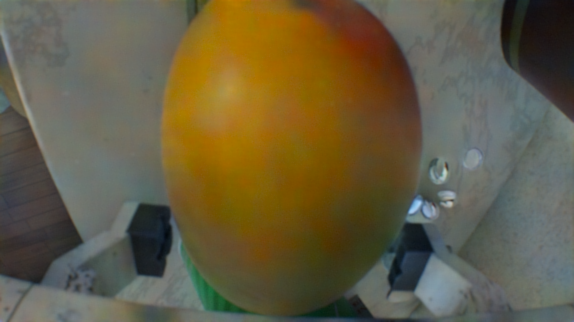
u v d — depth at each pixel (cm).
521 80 29.8
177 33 13.0
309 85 7.0
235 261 9.5
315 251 8.5
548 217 44.1
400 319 7.8
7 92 18.2
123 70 12.8
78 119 13.0
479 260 57.5
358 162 7.4
